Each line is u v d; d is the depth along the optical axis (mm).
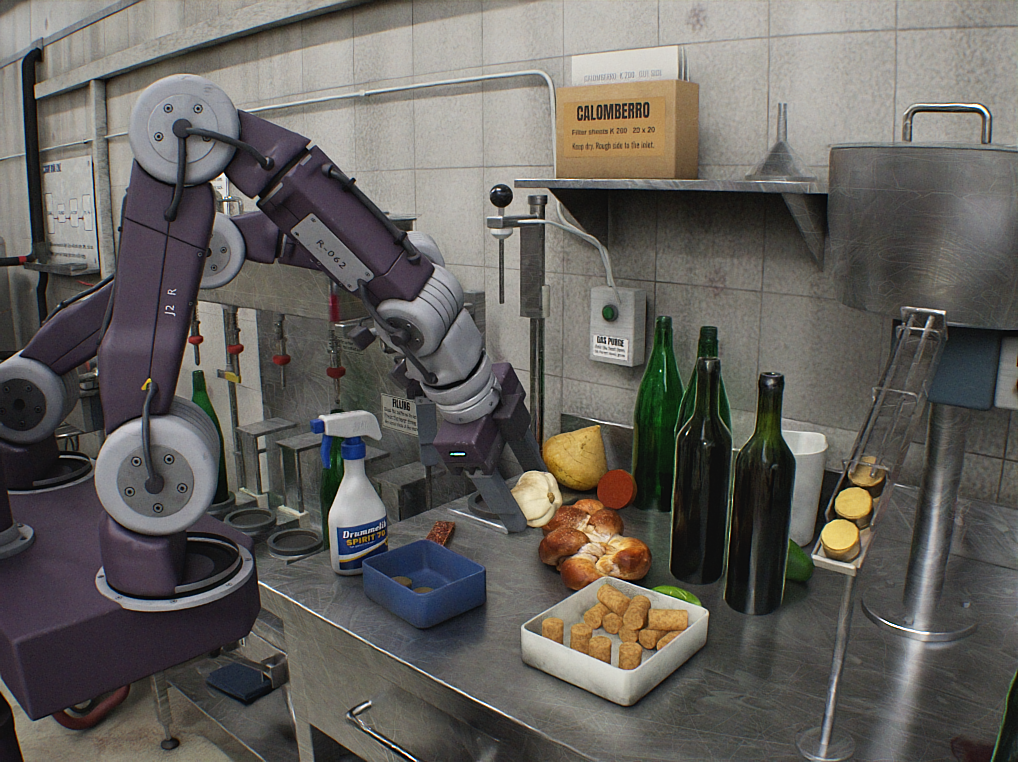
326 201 685
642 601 961
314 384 1936
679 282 1421
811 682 866
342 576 1136
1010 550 1094
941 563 957
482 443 796
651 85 1232
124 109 2669
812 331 1278
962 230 737
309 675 1090
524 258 1320
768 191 1081
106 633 673
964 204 730
